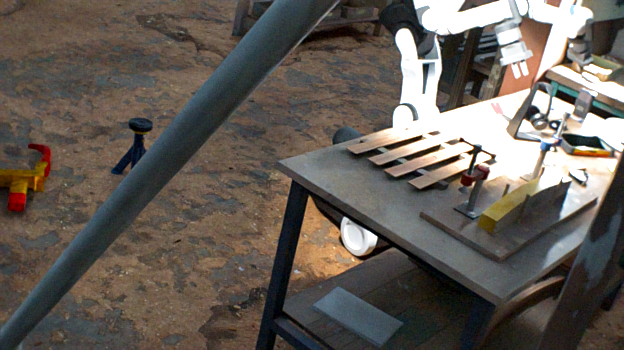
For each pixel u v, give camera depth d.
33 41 4.956
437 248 2.040
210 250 3.241
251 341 2.764
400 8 3.308
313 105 4.933
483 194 2.350
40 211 3.229
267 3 5.888
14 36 4.970
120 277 2.947
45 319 2.641
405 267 2.983
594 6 3.796
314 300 2.672
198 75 4.994
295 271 3.233
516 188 2.264
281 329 2.537
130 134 4.044
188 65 5.119
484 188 2.390
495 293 1.900
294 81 5.254
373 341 2.521
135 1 6.180
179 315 2.821
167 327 2.747
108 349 2.579
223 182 3.789
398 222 2.123
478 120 2.980
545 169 2.633
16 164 3.529
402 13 3.302
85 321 2.679
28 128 3.869
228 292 3.008
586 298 0.489
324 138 4.508
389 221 2.117
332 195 2.190
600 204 0.473
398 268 2.966
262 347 2.622
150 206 3.451
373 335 2.545
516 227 2.200
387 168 2.418
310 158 2.368
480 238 2.098
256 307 2.961
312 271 3.259
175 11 6.146
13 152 3.622
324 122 4.722
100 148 3.838
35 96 4.221
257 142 4.274
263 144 4.267
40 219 3.176
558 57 3.798
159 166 0.756
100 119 4.130
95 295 2.818
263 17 0.619
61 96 4.289
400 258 3.034
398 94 5.454
